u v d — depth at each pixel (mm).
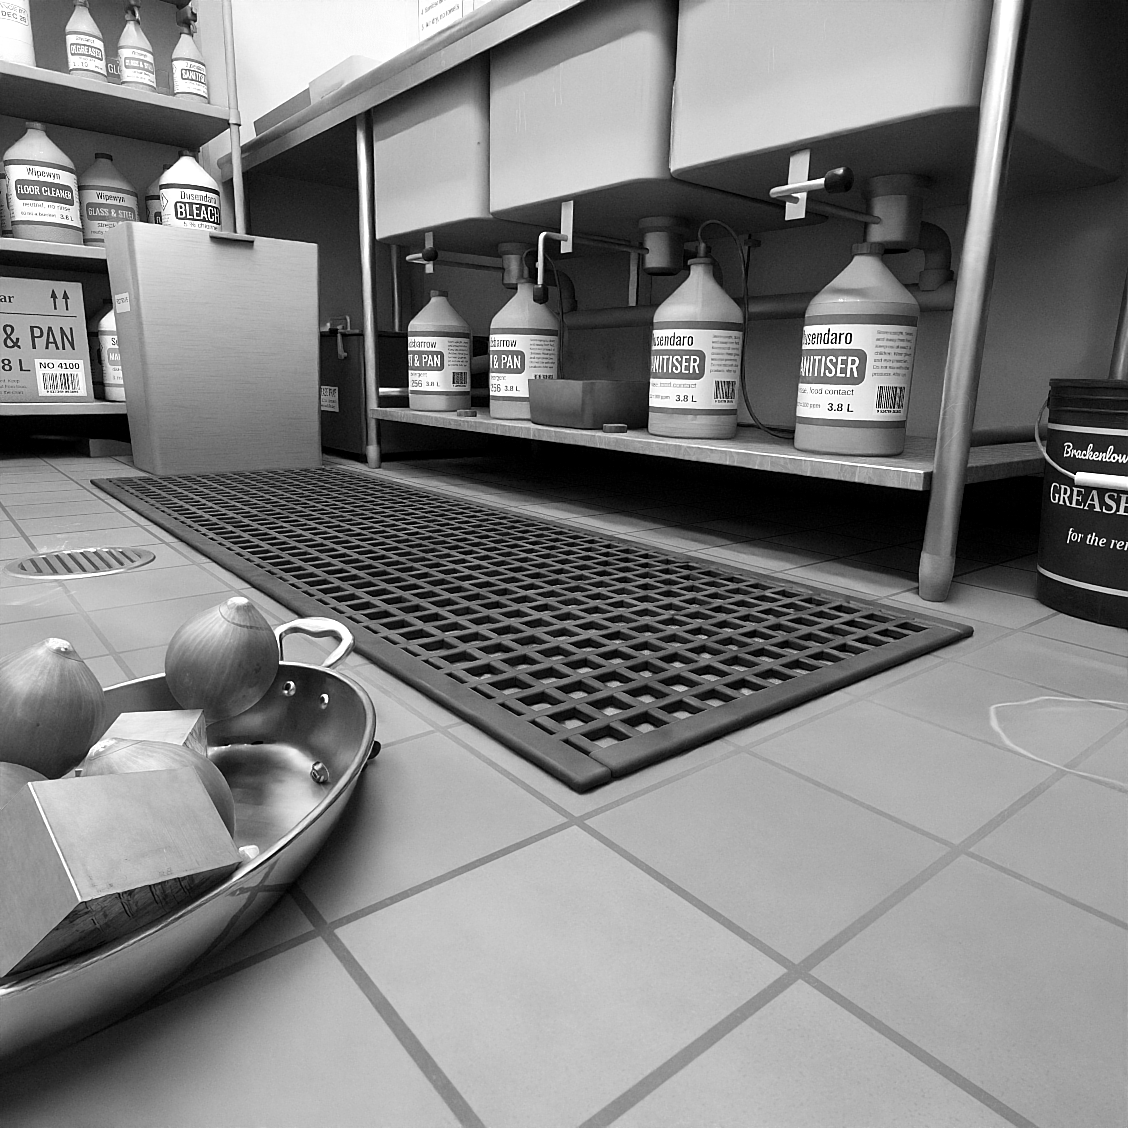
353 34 2807
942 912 415
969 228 902
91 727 451
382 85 1771
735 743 599
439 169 1722
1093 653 821
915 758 583
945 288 1349
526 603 944
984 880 443
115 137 2425
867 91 982
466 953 377
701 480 2078
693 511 1606
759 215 1546
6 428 2390
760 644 788
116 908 293
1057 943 394
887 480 1013
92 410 2154
